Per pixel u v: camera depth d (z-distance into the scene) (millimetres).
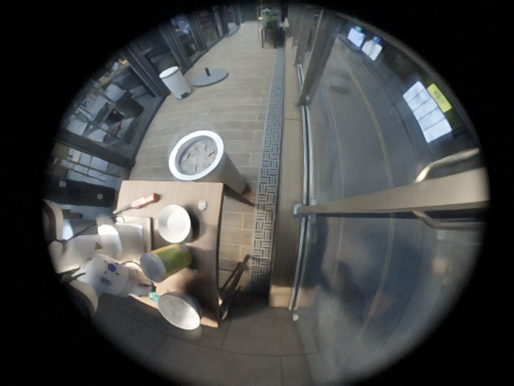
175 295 208
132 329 258
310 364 252
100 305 272
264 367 250
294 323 561
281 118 1130
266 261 957
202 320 252
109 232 202
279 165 1061
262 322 570
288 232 816
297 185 856
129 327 260
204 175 427
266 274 942
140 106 1146
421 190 99
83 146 455
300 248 759
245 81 1235
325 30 254
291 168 873
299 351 340
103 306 280
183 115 1164
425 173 100
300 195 847
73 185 517
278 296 753
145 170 1075
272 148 1096
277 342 409
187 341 328
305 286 832
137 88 1335
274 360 291
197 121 1142
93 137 1226
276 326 537
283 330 502
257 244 989
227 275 942
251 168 1059
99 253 147
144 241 275
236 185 794
